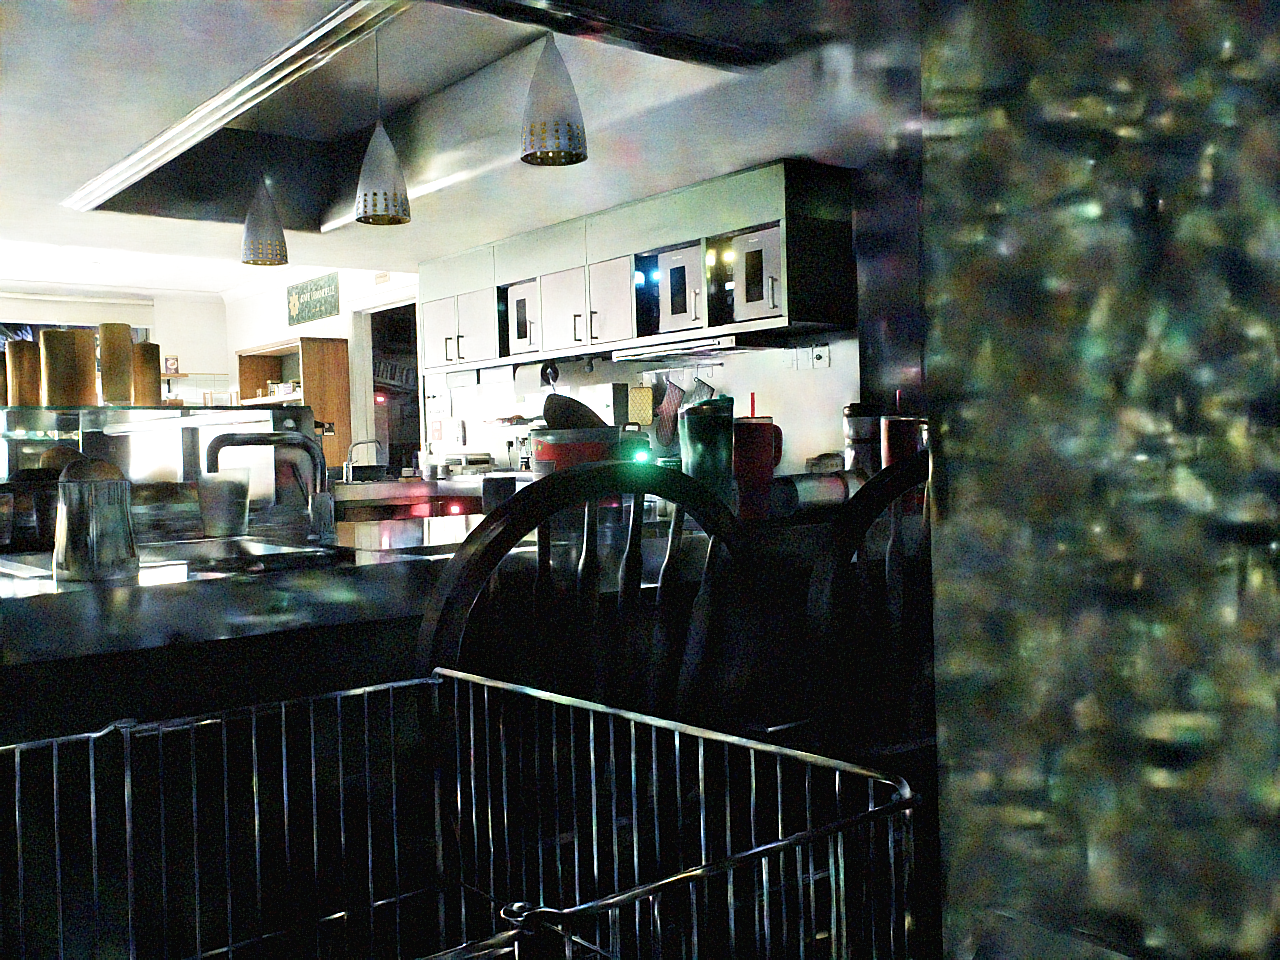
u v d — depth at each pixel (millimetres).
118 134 4020
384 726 1746
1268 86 292
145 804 1543
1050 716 344
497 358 6222
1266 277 294
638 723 2042
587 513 1324
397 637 1758
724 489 2139
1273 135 292
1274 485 294
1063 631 340
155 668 1550
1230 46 299
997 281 353
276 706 1088
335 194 5827
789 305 4597
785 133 4233
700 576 1841
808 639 1594
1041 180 340
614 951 596
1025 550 349
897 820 2454
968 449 362
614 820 980
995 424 355
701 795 897
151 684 1547
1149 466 319
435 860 1302
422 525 2299
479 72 4770
